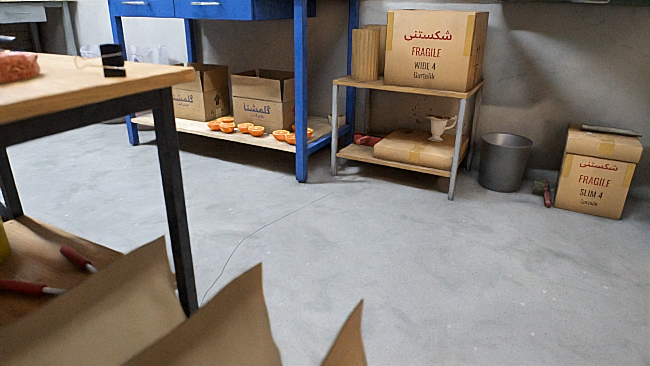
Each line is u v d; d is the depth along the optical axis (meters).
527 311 1.188
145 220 1.643
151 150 2.392
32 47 3.405
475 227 1.631
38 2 2.876
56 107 0.583
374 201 1.829
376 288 1.278
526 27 1.871
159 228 1.588
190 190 1.904
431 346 1.064
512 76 1.965
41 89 0.599
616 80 1.783
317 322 1.140
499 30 1.925
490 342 1.078
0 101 0.529
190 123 2.314
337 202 1.815
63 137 2.595
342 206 1.781
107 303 0.604
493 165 1.900
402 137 2.081
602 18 1.733
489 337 1.094
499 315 1.172
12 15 2.750
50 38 3.389
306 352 1.041
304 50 1.772
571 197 1.751
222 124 2.162
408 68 1.775
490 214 1.732
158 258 0.681
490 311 1.187
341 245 1.499
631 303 1.220
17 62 0.653
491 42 1.957
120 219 1.646
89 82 0.650
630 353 1.042
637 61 1.727
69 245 1.090
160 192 1.880
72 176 2.032
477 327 1.128
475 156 2.168
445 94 1.709
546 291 1.272
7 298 0.891
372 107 2.333
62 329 0.547
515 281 1.317
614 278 1.334
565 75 1.865
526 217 1.712
